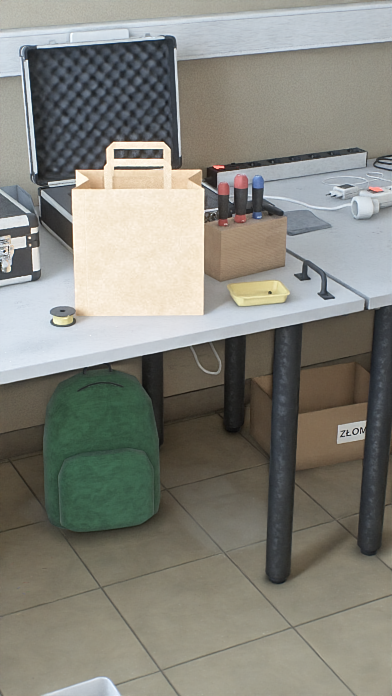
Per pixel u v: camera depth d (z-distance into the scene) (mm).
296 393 2617
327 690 2495
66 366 2240
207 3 3119
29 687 2496
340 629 2679
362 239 2854
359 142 3512
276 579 2831
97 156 2983
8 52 2870
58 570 2876
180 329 2360
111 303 2411
